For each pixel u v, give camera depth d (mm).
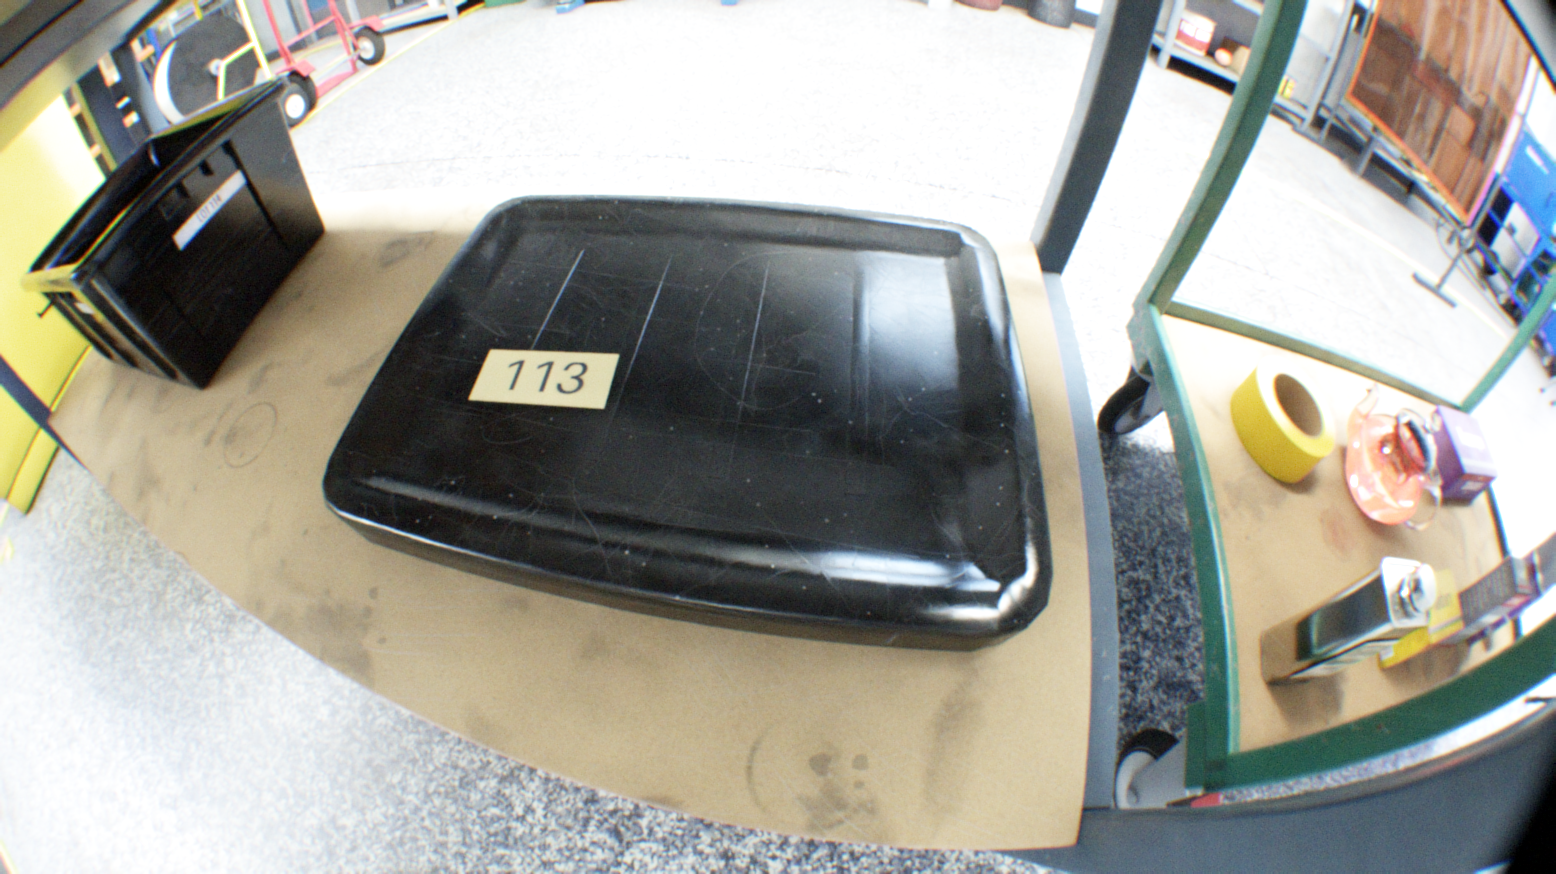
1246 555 316
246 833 322
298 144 1390
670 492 313
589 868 367
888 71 1335
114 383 443
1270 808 93
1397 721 91
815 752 253
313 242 552
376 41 1759
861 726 260
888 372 360
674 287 415
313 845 337
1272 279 827
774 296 406
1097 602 305
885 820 227
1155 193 994
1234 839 101
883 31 1591
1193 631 456
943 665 277
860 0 1885
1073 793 220
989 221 894
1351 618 183
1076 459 352
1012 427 319
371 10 2622
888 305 397
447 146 1171
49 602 424
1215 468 367
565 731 261
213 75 1128
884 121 1129
